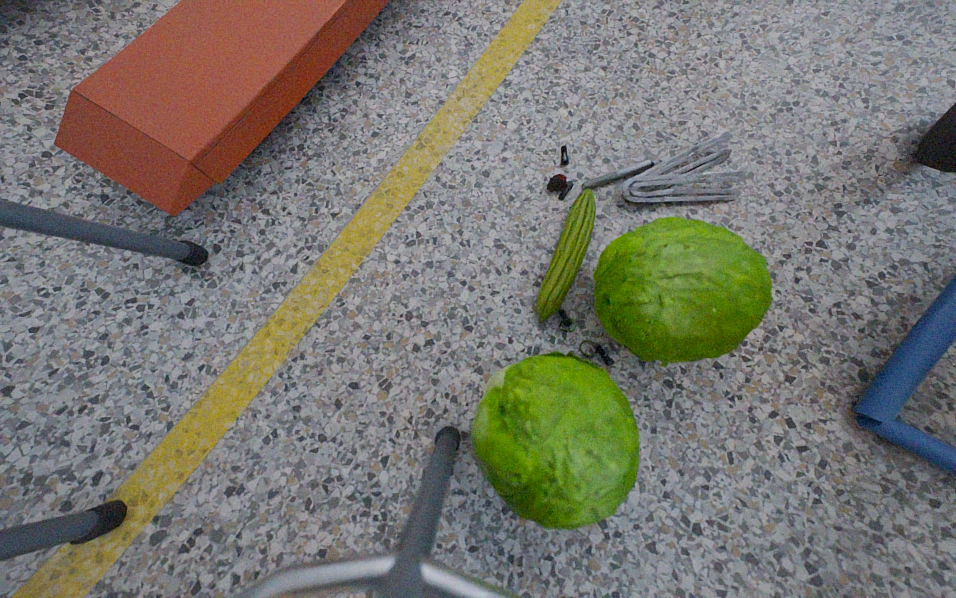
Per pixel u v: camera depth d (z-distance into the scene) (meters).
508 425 0.299
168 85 0.425
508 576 0.372
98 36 0.546
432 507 0.248
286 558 0.377
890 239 0.466
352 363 0.427
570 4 0.569
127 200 0.482
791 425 0.409
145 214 0.477
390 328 0.438
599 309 0.371
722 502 0.389
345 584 0.194
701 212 0.477
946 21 0.545
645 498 0.390
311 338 0.435
